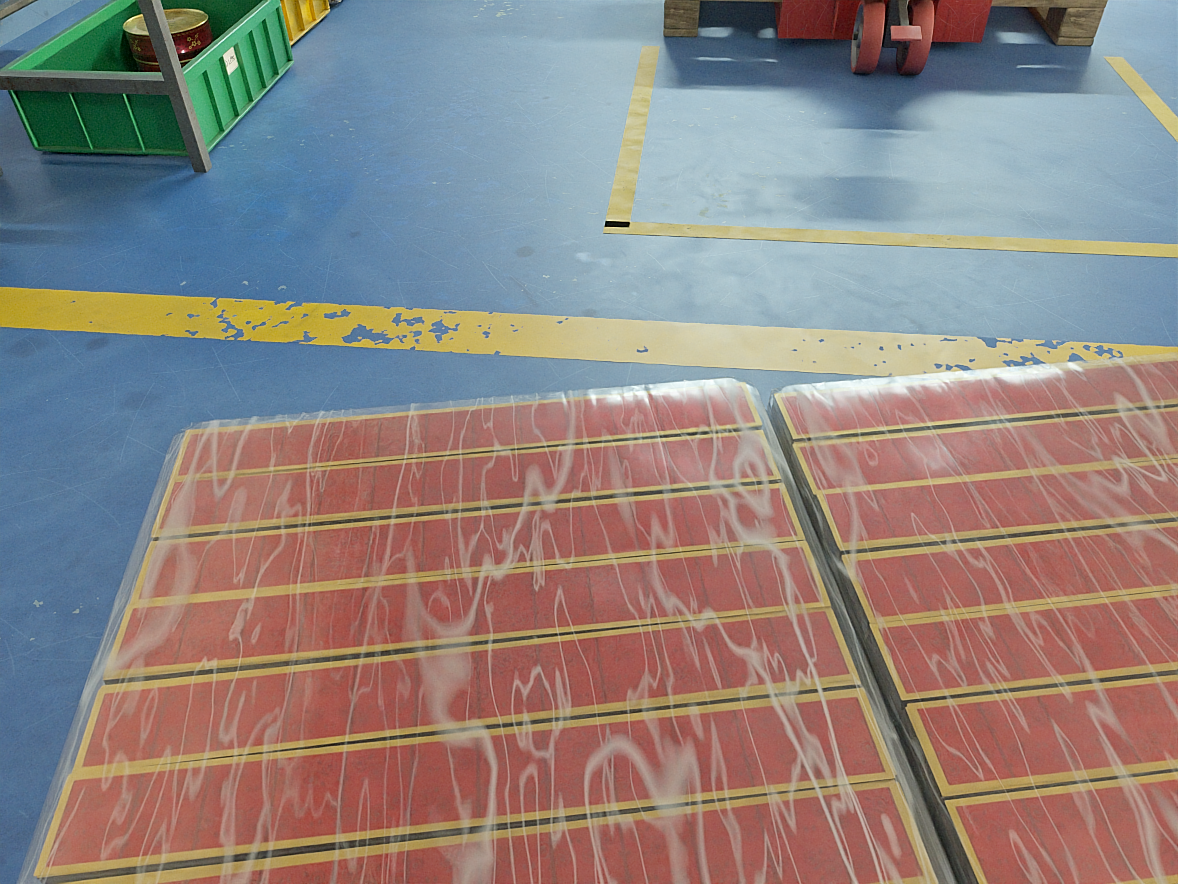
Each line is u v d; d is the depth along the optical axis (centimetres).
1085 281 162.8
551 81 238.7
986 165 198.2
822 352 147.9
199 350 150.8
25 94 200.4
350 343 151.6
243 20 219.8
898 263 168.3
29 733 98.4
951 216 181.4
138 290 164.9
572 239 176.6
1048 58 246.3
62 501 124.8
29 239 179.5
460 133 214.7
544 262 170.3
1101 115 217.4
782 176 195.6
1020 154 202.1
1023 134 209.9
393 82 239.7
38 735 98.2
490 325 155.0
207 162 200.8
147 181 198.0
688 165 200.2
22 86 192.3
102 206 189.6
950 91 229.8
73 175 200.7
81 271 170.2
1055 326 152.6
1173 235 174.6
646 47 256.9
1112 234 175.2
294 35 263.4
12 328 156.4
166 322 157.0
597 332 153.0
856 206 185.0
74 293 164.4
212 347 151.4
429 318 156.8
